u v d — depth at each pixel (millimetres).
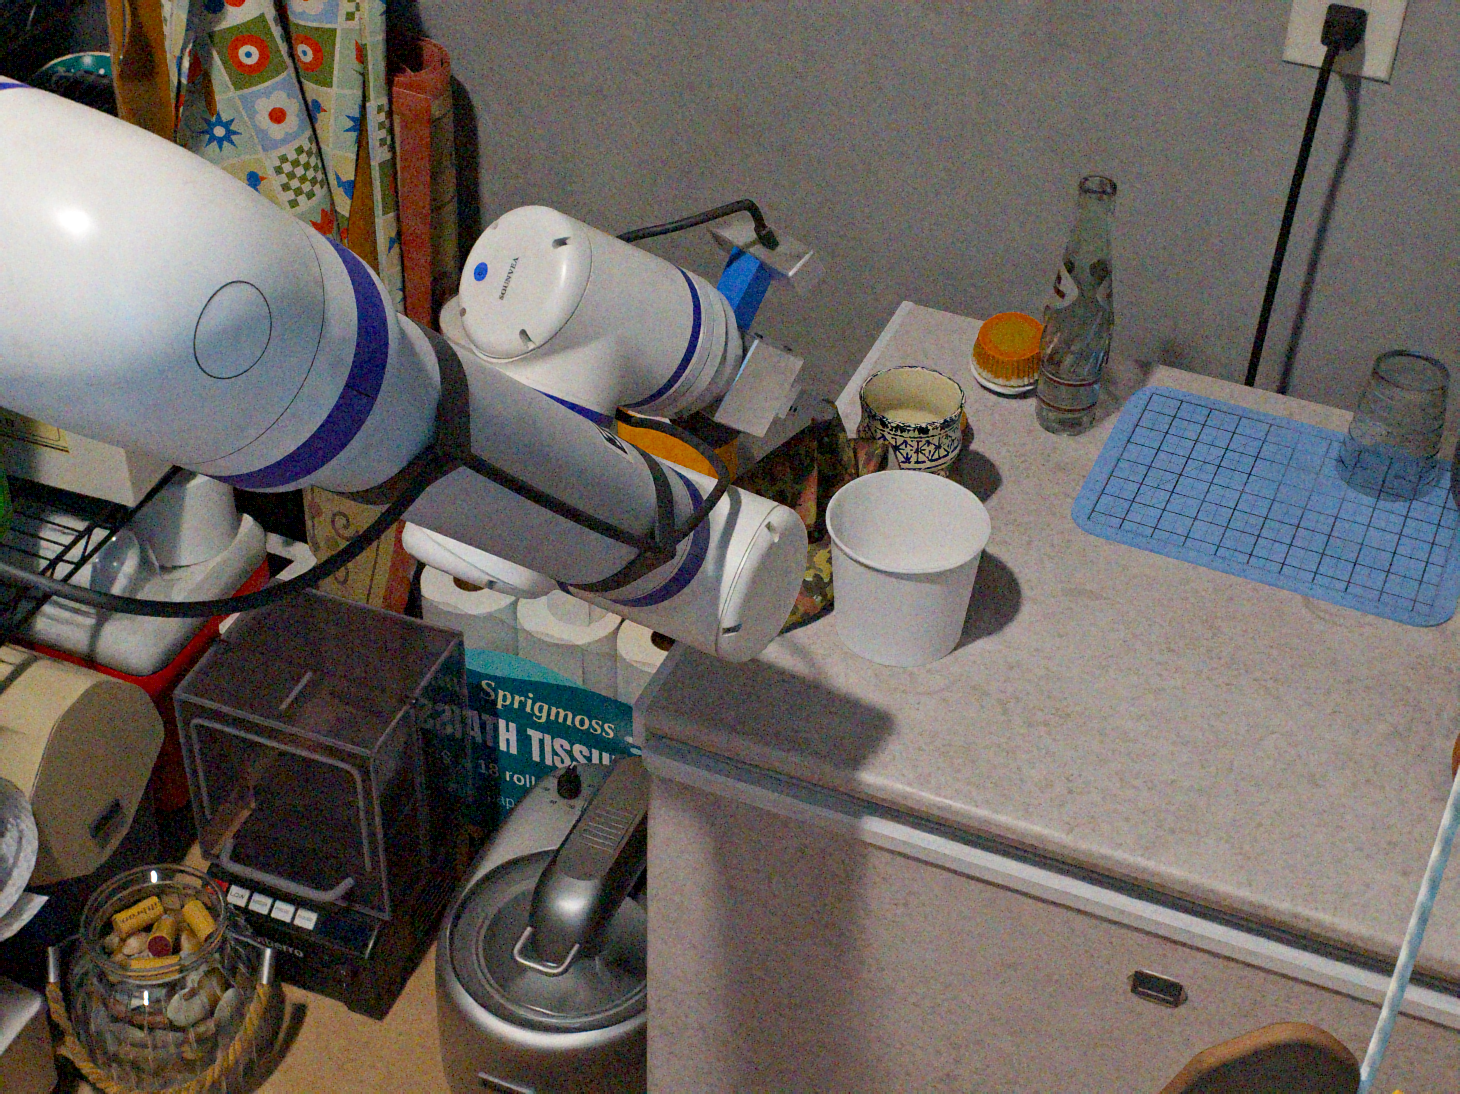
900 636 1588
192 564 2255
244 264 817
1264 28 1795
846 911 1627
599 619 2218
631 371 1405
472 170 2203
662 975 1759
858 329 2130
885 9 1921
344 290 889
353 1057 2163
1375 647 1640
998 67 1910
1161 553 1716
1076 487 1782
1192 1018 1549
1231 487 1782
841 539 1630
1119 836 1485
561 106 2115
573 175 2157
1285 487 1784
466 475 1029
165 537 2219
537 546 1136
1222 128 1861
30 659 2066
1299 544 1727
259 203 848
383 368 913
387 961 2167
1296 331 1945
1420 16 1739
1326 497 1775
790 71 1994
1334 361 1947
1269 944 1481
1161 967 1532
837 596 1609
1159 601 1675
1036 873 1526
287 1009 2207
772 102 2021
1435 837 1490
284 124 1963
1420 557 1718
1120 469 1797
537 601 2240
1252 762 1542
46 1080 2031
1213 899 1460
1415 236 1848
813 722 1563
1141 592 1682
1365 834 1491
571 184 2165
